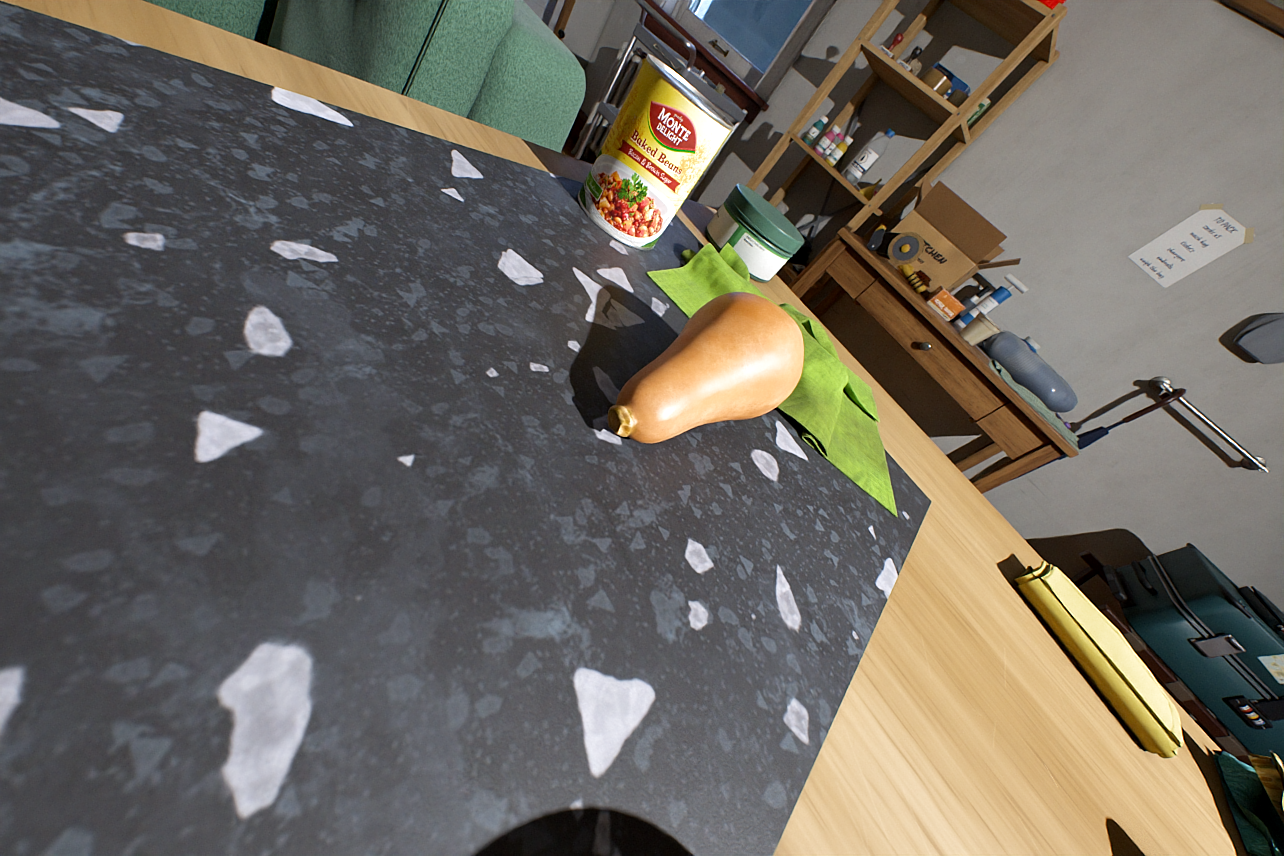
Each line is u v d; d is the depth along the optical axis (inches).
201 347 4.87
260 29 27.04
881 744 6.83
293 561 4.15
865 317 79.84
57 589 3.27
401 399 5.85
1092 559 60.98
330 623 4.02
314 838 3.21
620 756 4.66
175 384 4.51
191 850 2.91
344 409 5.34
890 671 8.03
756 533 8.27
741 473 9.23
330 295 6.26
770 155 72.54
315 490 4.62
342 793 3.42
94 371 4.20
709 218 21.54
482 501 5.59
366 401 5.56
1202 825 11.00
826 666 7.14
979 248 58.13
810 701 6.52
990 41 63.10
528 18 23.29
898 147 72.21
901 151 72.05
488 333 7.59
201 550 3.84
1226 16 50.41
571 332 8.98
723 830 4.77
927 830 6.31
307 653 3.81
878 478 12.96
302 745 3.46
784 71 80.17
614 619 5.59
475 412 6.39
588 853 4.02
